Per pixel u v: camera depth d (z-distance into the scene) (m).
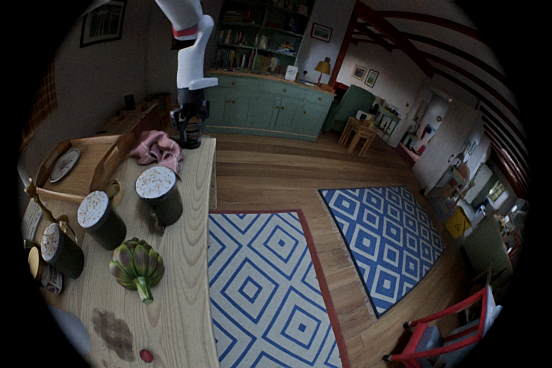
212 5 1.084
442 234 1.669
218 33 1.295
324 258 1.140
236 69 1.655
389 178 2.323
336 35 1.609
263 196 1.445
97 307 0.115
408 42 1.527
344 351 0.626
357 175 2.087
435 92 3.261
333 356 0.601
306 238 1.231
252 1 1.042
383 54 3.211
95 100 0.703
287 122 2.129
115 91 0.966
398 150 3.702
